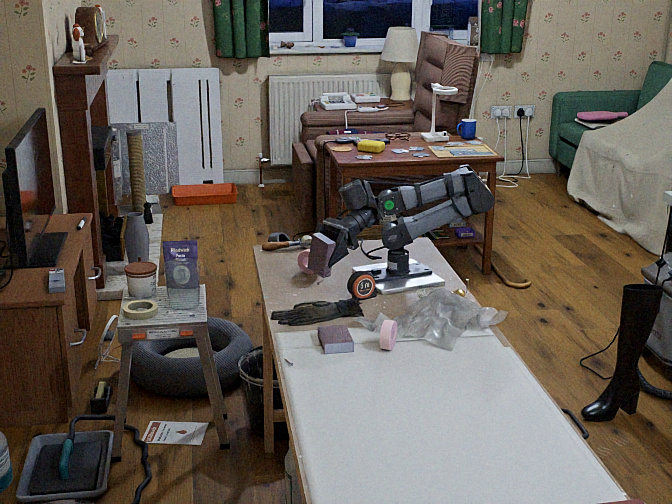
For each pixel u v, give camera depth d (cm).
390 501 157.6
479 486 161.9
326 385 197.1
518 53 625.6
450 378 200.4
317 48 604.8
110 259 465.9
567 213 564.5
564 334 397.4
